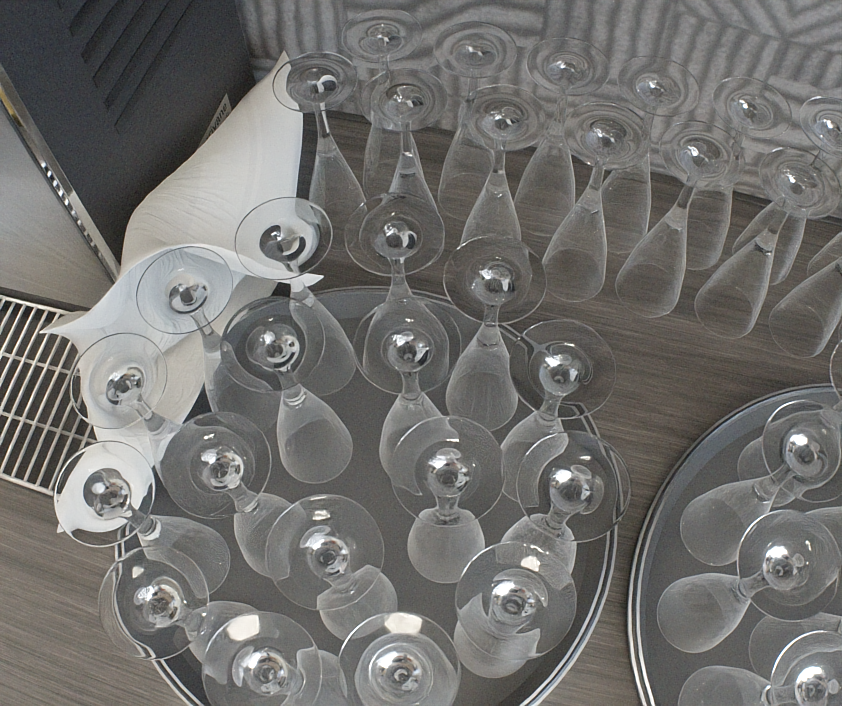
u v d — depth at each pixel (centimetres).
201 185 54.9
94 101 46.5
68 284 58.8
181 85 57.1
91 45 44.3
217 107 64.1
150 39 50.7
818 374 63.3
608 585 54.0
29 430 62.4
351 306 65.4
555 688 53.4
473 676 53.5
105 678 54.0
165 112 55.8
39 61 40.1
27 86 39.7
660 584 55.8
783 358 64.0
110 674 54.1
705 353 64.4
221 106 64.7
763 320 65.6
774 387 62.9
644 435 61.4
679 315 66.0
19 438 62.1
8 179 46.4
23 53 38.5
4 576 57.3
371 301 65.1
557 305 66.6
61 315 64.3
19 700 53.1
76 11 42.0
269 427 62.0
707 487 58.9
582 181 72.3
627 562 57.2
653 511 56.1
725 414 62.0
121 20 46.8
